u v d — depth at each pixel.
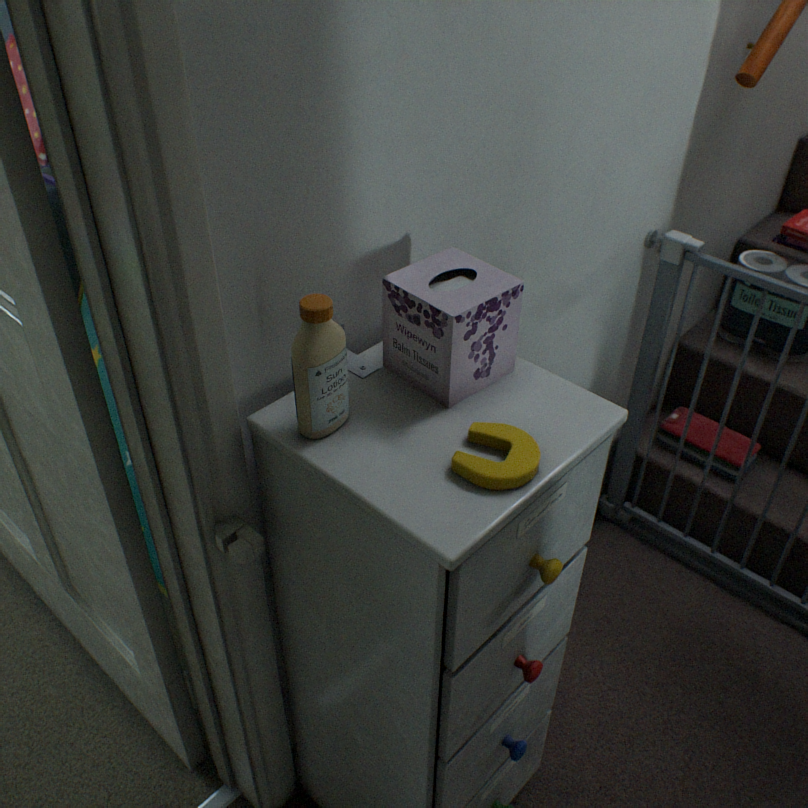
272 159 0.808
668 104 1.391
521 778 1.348
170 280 0.766
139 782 1.460
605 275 1.505
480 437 0.871
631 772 1.484
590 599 1.796
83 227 0.767
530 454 0.840
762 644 1.707
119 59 0.636
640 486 1.891
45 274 0.840
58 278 0.853
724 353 1.898
